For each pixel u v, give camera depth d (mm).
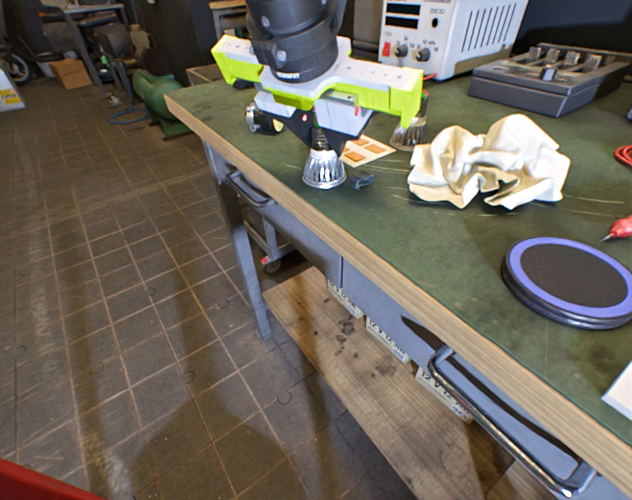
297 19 198
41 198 2048
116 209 1914
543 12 652
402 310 339
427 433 767
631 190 314
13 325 1310
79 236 1734
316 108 260
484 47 604
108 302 1379
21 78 4169
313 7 196
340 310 1046
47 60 4027
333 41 226
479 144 308
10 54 3930
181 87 2409
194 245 1634
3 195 2098
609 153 371
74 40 4013
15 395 1092
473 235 275
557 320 206
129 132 2813
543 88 447
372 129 453
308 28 202
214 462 917
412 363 900
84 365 1162
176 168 2269
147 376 1120
